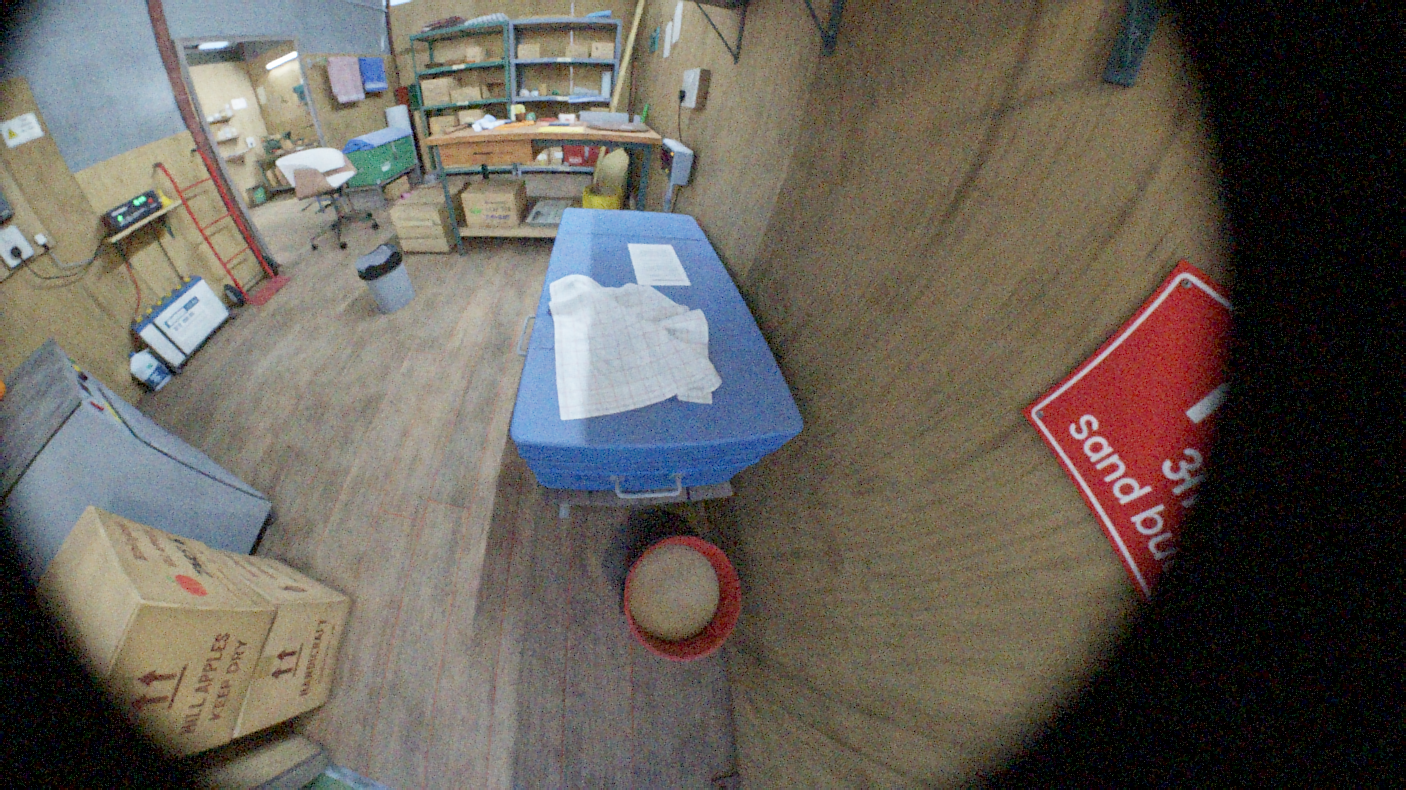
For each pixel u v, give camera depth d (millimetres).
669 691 297
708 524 644
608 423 354
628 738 209
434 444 810
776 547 360
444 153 1311
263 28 983
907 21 163
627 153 3304
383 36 2300
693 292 589
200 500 250
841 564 220
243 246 1262
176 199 728
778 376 412
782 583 308
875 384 261
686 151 925
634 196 2644
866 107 263
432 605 426
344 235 1995
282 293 1337
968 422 133
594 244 734
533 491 730
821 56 323
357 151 2116
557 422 352
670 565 467
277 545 401
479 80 2877
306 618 234
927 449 169
